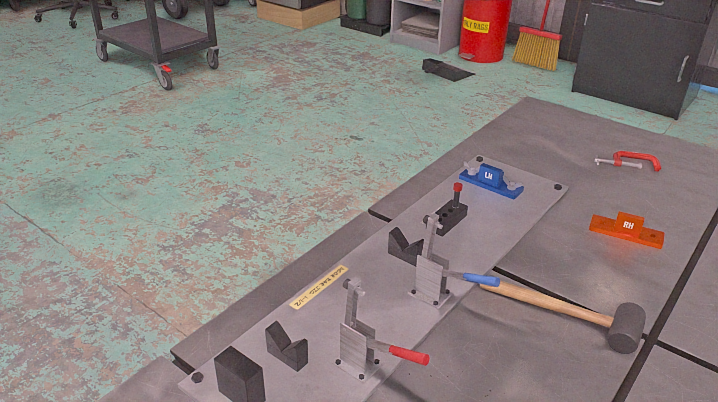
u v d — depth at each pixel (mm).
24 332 2051
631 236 1497
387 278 1355
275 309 1269
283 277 1372
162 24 4070
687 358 1215
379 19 4573
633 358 1187
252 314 1273
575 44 4149
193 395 1085
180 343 1204
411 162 3035
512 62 4196
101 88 3740
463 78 3941
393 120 3424
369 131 3308
